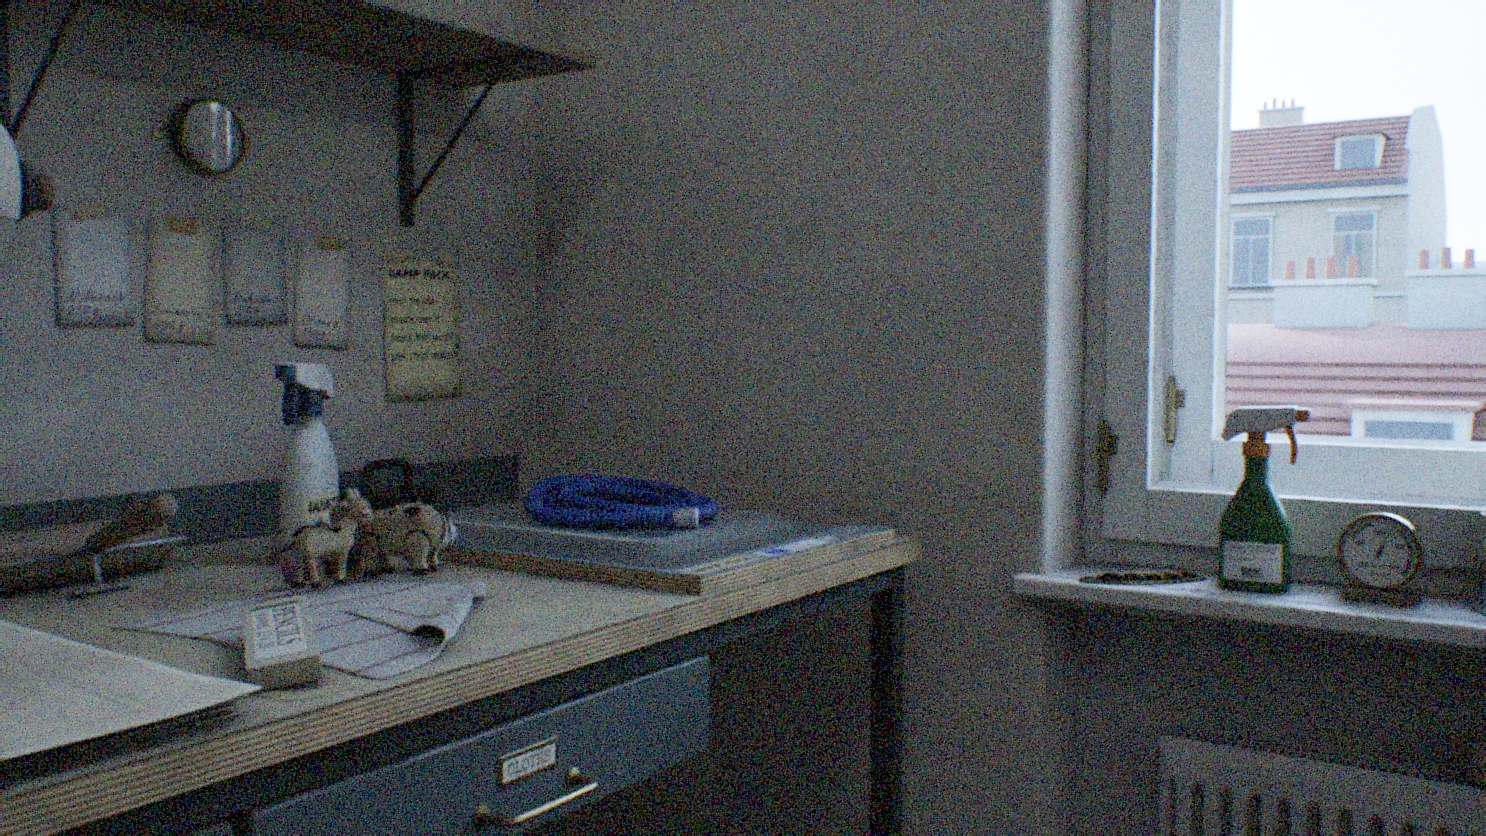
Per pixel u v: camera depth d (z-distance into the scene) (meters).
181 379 1.590
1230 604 1.490
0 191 1.207
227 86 1.631
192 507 1.558
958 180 1.695
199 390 1.611
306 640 0.948
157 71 1.552
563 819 2.132
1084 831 1.779
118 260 1.515
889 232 1.755
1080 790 1.780
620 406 2.030
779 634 1.880
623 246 2.014
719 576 1.278
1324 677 1.598
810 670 1.853
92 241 1.488
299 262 1.728
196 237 1.599
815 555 1.437
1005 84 1.654
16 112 1.415
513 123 2.064
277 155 1.696
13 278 1.417
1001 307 1.669
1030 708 1.668
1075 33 1.690
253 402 1.677
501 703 1.040
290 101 1.711
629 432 2.022
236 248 1.646
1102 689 1.757
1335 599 1.495
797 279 1.839
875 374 1.775
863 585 1.559
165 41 1.559
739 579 1.309
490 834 1.027
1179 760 1.598
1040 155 1.631
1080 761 1.778
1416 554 1.447
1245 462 1.547
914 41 1.723
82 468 1.488
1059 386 1.679
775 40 1.844
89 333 1.491
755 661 1.906
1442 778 1.457
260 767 0.827
